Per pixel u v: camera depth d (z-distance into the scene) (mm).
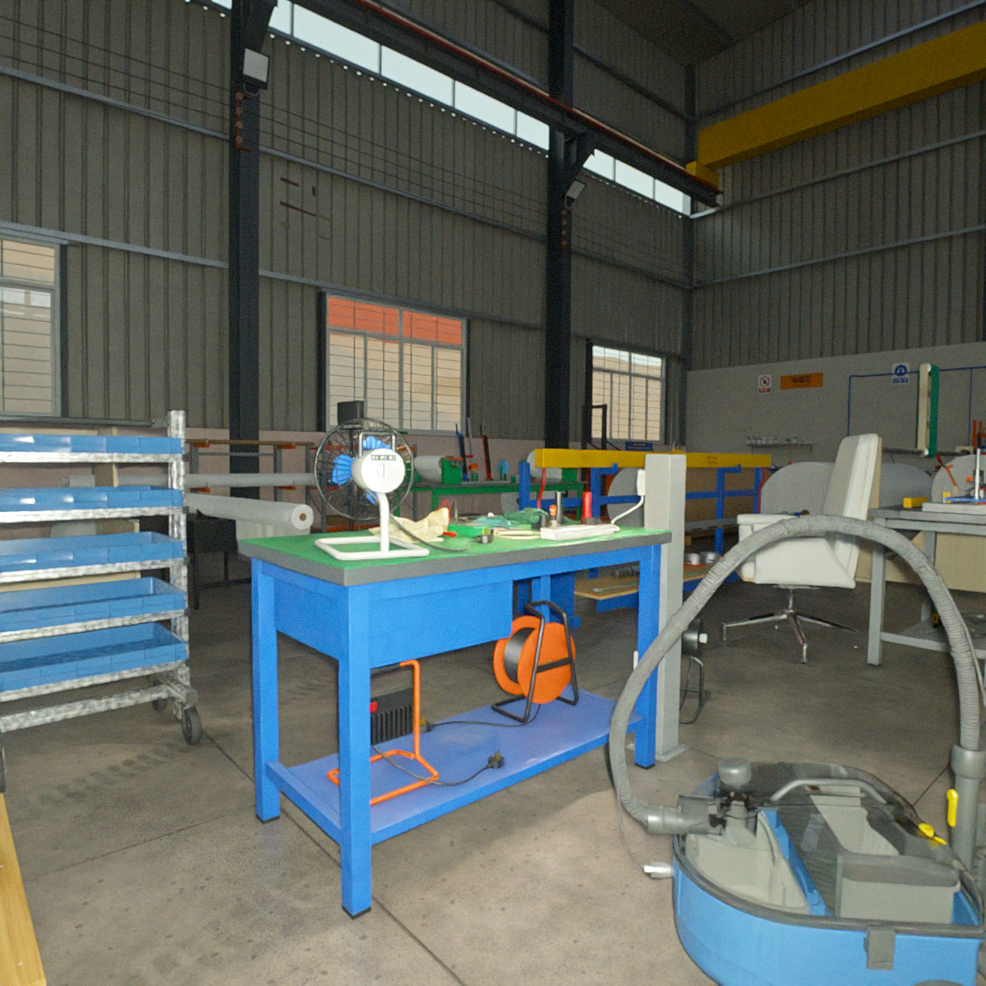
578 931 1396
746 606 4613
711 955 1159
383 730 1676
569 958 1317
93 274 7600
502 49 11617
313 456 9398
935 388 6584
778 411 14025
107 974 1246
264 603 1777
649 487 2259
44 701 2669
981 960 1175
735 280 14851
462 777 1726
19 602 2293
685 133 15495
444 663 3275
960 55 10601
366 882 1443
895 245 12192
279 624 1772
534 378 12514
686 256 15595
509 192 11882
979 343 11239
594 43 13284
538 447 12427
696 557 5364
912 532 7413
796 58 13603
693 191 14113
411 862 1640
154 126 7945
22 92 7028
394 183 10269
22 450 1976
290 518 3581
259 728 1791
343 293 9613
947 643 3017
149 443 2224
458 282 11202
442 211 10942
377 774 1736
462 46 10961
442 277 10997
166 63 8016
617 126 13574
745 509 8710
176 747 2273
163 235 8087
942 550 5176
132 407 7954
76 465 7438
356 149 9800
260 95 8795
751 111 13422
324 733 2417
